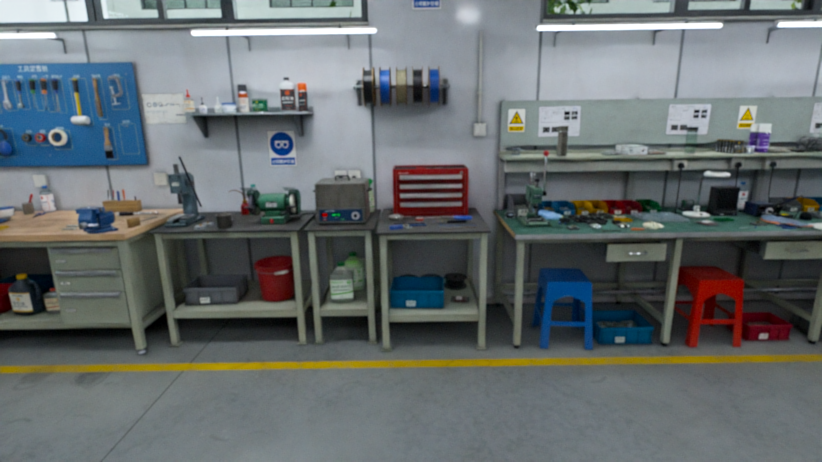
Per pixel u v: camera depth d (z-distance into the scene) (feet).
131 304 9.199
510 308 10.060
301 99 10.121
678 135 10.583
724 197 9.973
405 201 10.106
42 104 10.448
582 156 9.898
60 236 8.763
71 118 10.324
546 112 10.447
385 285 9.127
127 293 9.142
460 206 10.135
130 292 9.137
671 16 10.450
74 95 10.403
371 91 9.645
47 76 10.303
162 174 10.842
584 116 10.475
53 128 10.577
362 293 10.427
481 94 10.468
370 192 10.566
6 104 10.317
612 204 10.860
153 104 10.556
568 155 10.146
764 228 8.946
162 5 10.383
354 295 10.317
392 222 9.628
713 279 9.209
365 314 9.648
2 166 10.783
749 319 10.193
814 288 10.723
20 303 9.726
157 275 10.271
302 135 10.728
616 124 10.520
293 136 10.739
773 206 9.822
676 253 8.986
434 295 9.475
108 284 9.153
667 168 10.217
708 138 10.602
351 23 10.064
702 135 10.585
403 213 10.172
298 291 9.502
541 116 10.468
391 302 9.567
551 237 8.753
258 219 10.101
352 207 9.384
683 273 9.769
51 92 10.386
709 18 10.062
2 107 10.461
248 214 10.631
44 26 10.460
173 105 10.562
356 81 10.442
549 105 10.414
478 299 10.090
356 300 10.034
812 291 10.741
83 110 10.483
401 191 10.051
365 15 10.422
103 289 9.178
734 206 10.037
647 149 10.665
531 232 8.901
